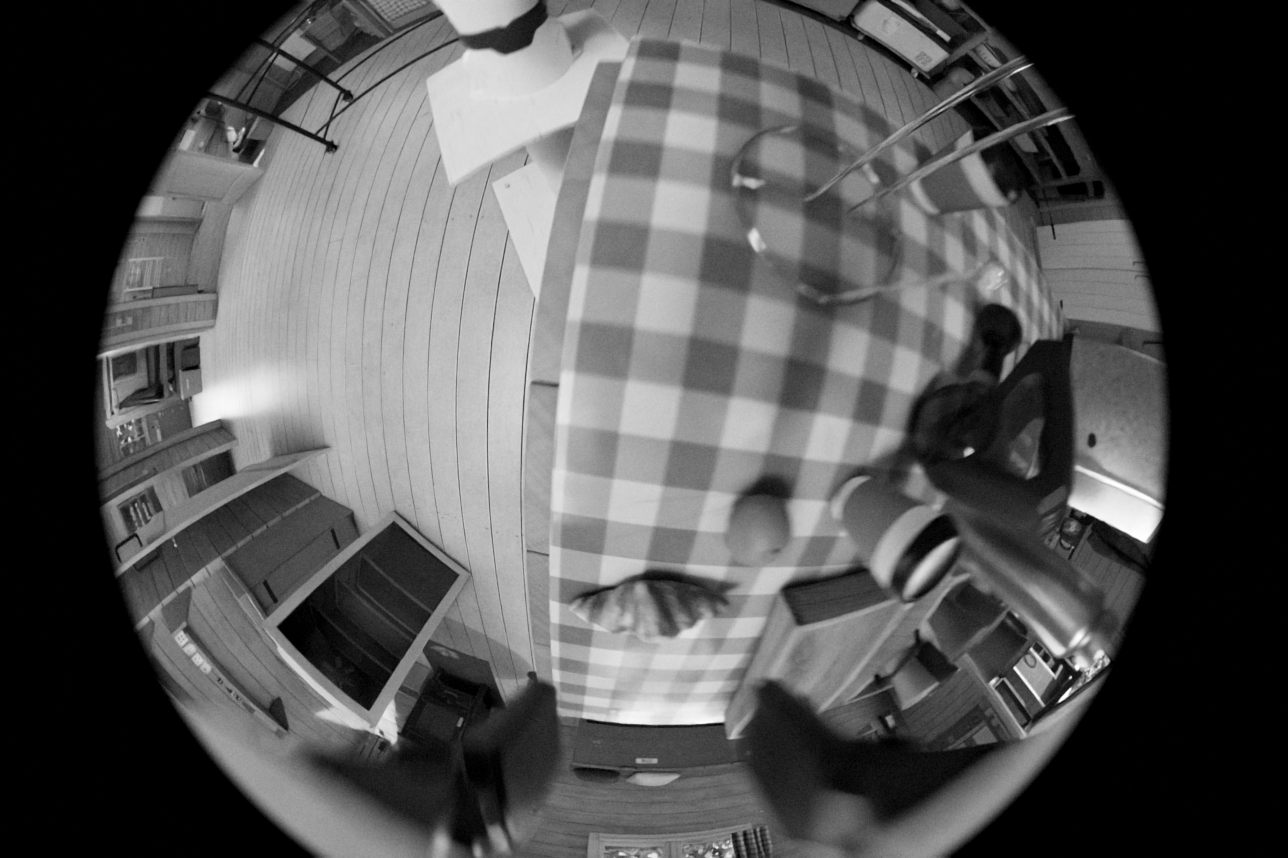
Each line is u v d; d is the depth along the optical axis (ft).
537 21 0.405
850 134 0.430
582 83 0.801
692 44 0.373
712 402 0.640
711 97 0.440
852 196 0.491
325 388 3.182
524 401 3.172
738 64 0.391
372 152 2.205
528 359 3.052
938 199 0.375
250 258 2.402
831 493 0.692
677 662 0.882
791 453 0.665
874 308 0.566
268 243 2.391
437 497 3.534
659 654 0.867
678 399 0.641
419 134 2.216
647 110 0.462
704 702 0.987
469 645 4.453
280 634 1.059
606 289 0.586
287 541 2.368
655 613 0.654
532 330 2.974
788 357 0.609
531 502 0.850
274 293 2.714
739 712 0.834
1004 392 0.350
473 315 2.934
